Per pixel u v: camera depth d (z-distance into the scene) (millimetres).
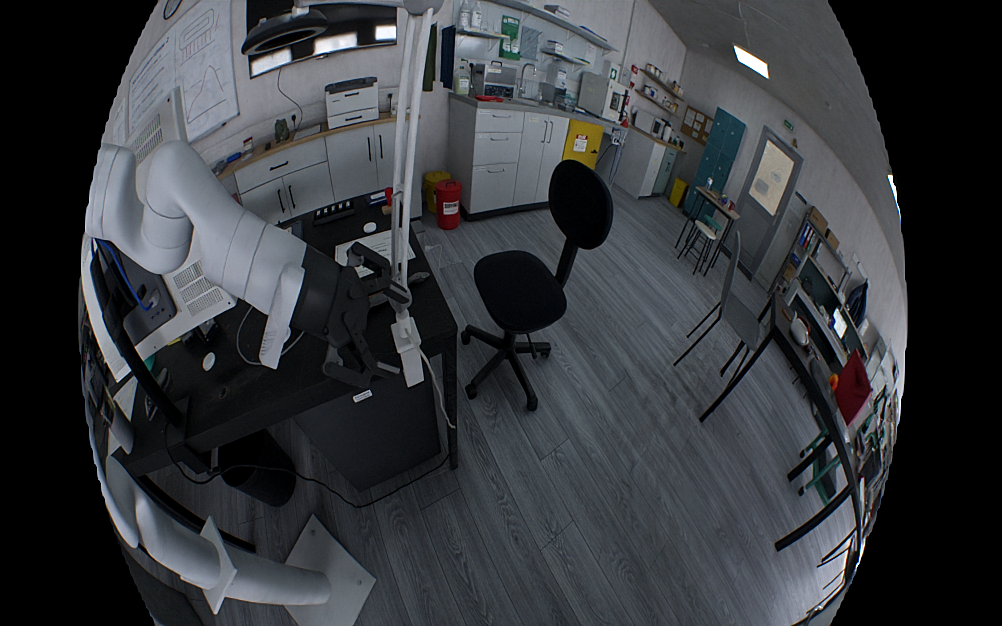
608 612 681
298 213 1496
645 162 3288
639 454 1128
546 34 2022
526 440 1144
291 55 1059
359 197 833
